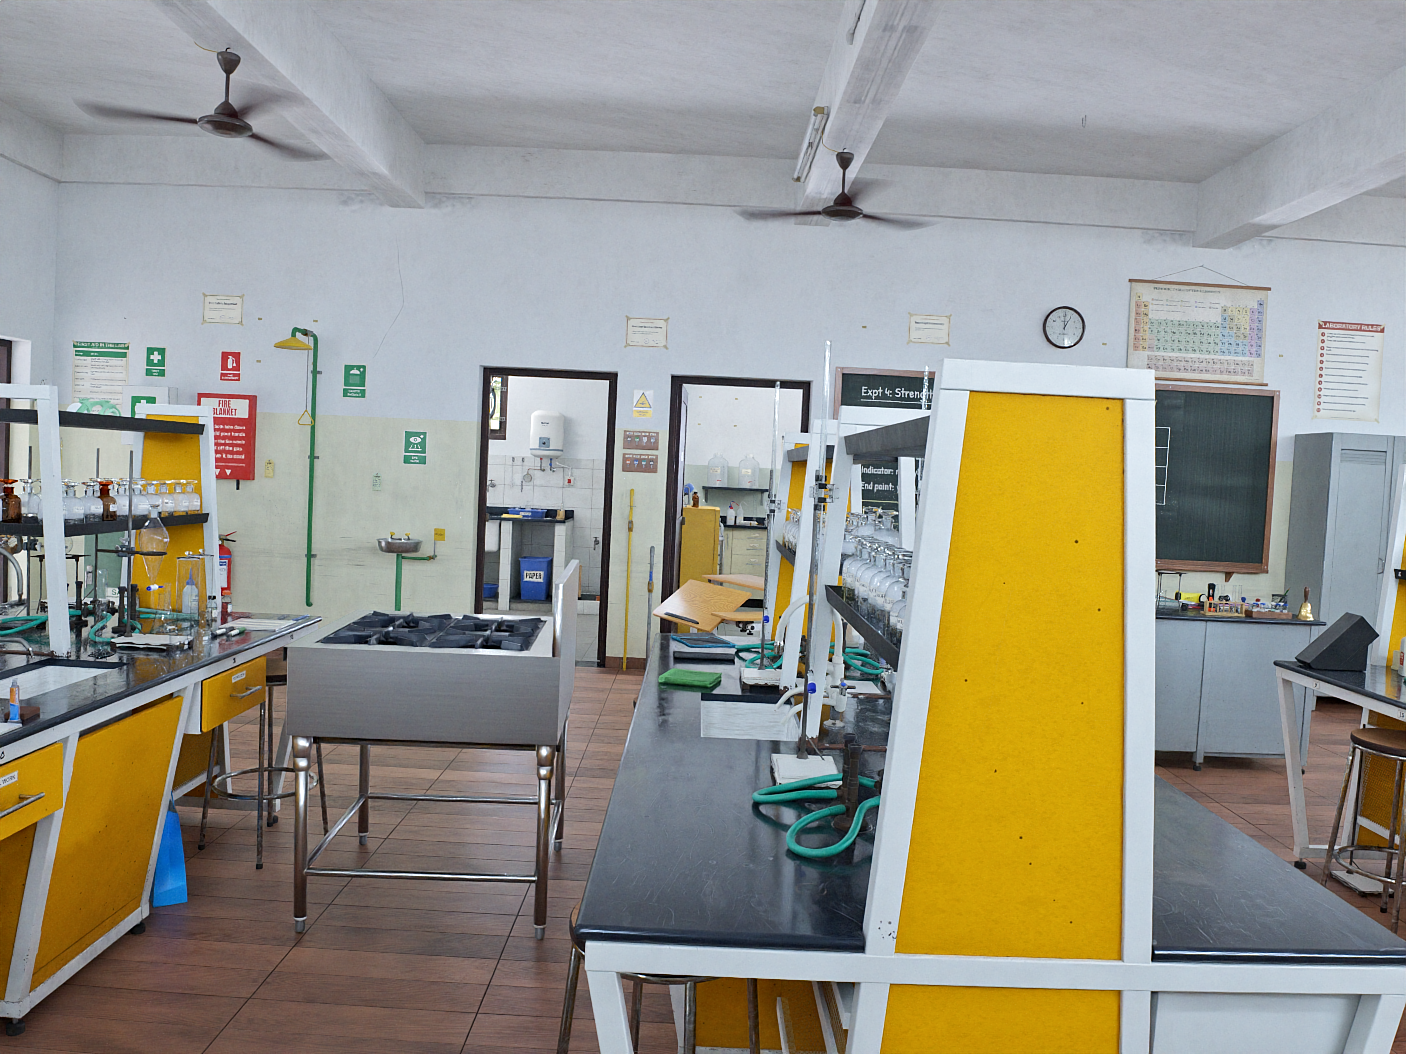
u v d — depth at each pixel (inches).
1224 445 285.62
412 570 288.14
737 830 69.87
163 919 120.05
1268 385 285.29
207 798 141.99
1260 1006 55.92
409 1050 96.24
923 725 53.44
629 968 54.05
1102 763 53.82
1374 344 284.64
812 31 197.95
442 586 288.35
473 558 290.25
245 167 280.64
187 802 153.87
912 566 54.12
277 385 285.70
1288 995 55.89
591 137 269.51
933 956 54.13
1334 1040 56.02
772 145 269.30
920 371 284.22
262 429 286.29
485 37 207.56
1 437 274.58
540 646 124.51
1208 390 284.33
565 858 146.91
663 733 94.92
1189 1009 55.93
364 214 283.38
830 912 57.17
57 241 283.80
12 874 93.07
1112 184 280.55
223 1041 95.56
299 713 116.75
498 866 142.66
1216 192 270.36
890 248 283.65
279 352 285.25
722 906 57.35
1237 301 283.81
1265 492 286.23
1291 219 248.21
